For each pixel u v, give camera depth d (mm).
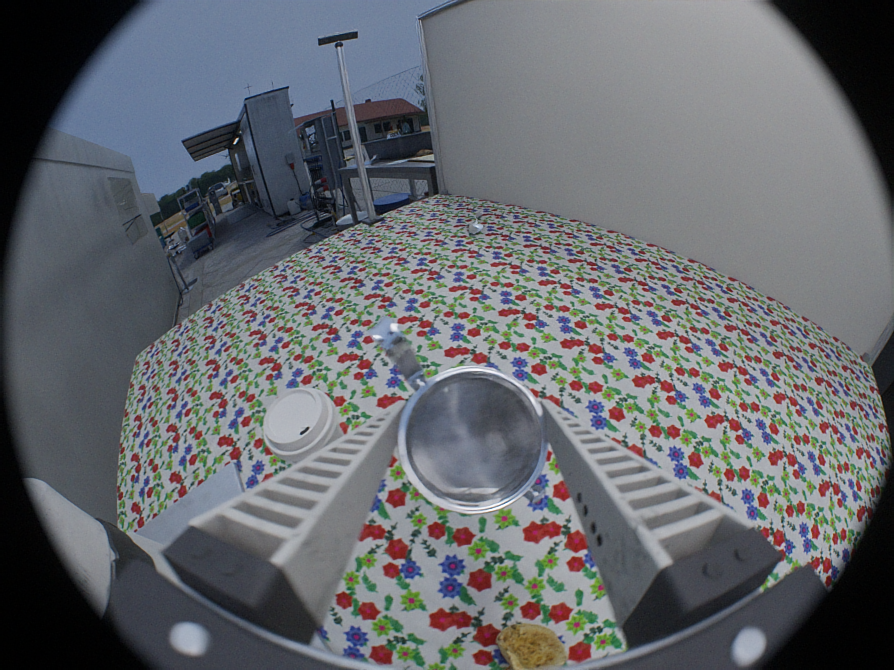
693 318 431
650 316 450
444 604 189
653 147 520
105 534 79
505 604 184
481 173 973
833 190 197
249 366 463
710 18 198
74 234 627
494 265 629
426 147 1941
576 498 87
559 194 805
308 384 418
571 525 234
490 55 648
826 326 318
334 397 395
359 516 81
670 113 435
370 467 96
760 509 170
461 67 739
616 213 703
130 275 1422
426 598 194
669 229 606
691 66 319
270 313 595
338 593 195
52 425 283
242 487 276
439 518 259
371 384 408
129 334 1161
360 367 436
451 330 479
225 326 584
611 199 691
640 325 436
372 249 779
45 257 367
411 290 587
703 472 235
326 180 3268
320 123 2799
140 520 208
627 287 522
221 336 554
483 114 813
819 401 224
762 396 278
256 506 57
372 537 245
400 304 553
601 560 59
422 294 571
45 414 262
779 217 350
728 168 402
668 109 432
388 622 175
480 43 635
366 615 179
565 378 378
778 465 196
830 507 107
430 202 1076
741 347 358
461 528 249
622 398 338
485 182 985
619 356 393
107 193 1102
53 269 433
